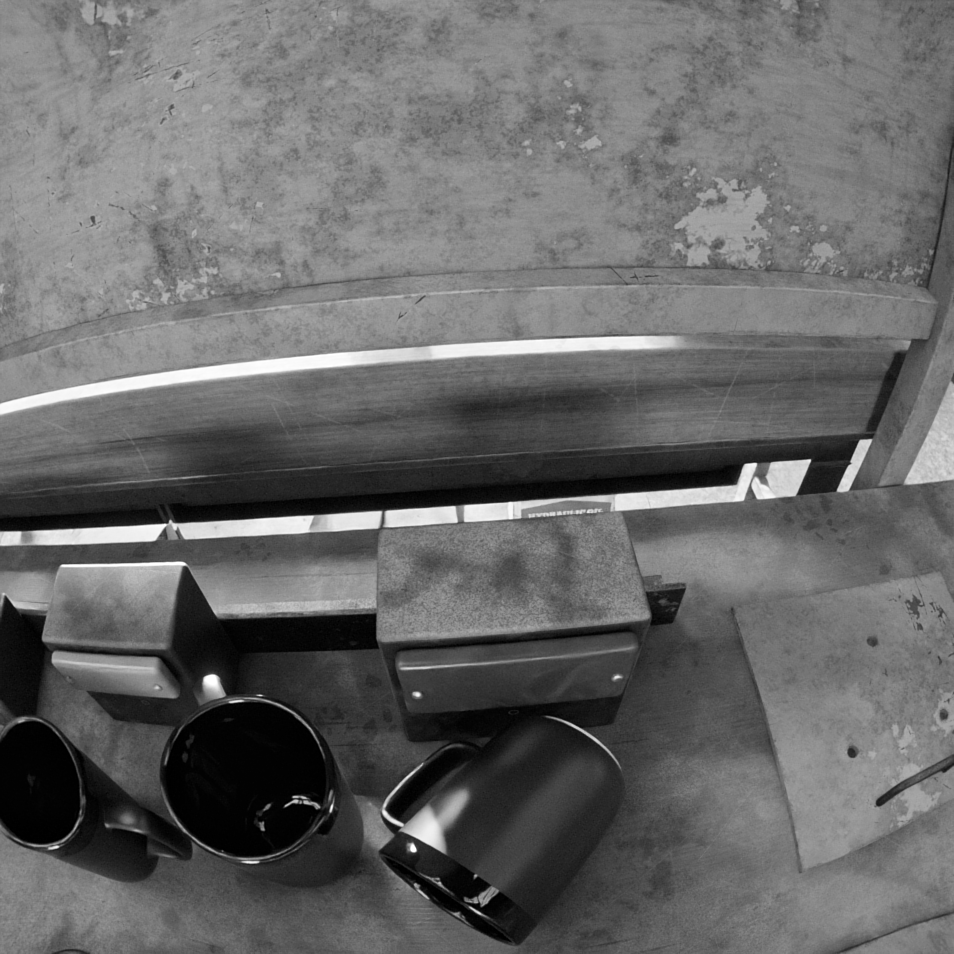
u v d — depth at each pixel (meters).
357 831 0.312
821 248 0.410
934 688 0.390
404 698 0.324
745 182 0.374
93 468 0.523
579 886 0.327
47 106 0.262
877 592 0.456
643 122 0.344
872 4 0.259
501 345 0.495
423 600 0.316
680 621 0.454
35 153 0.284
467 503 0.777
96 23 0.235
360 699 0.416
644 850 0.341
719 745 0.387
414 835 0.283
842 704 0.394
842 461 0.631
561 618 0.309
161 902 0.293
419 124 0.338
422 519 1.352
